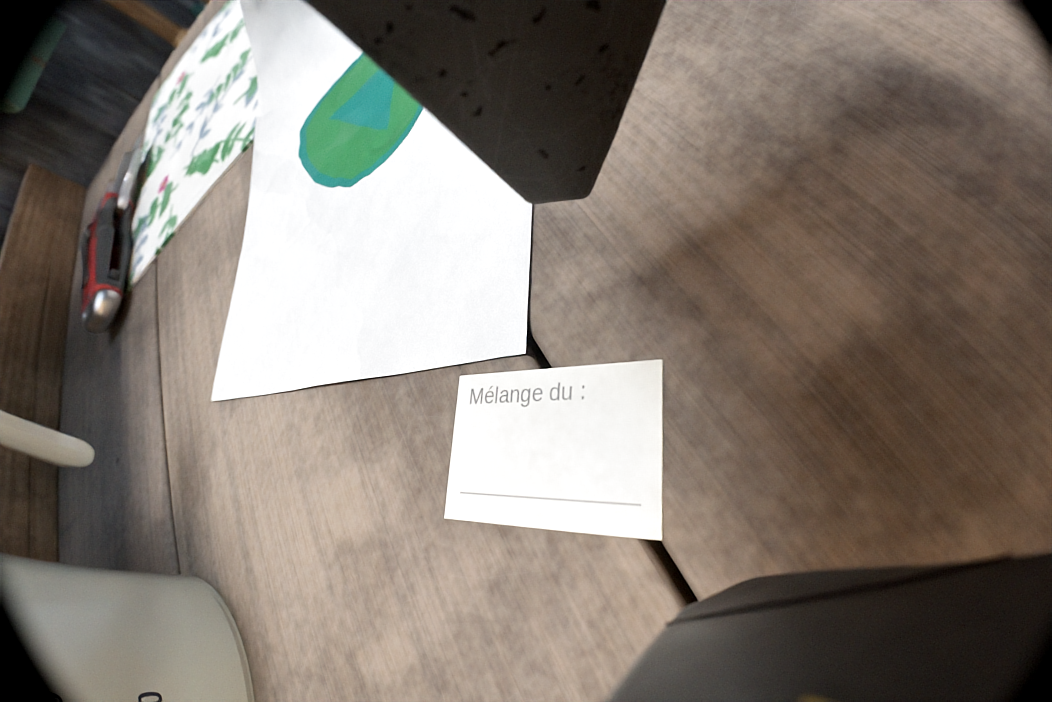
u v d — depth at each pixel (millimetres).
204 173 262
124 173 320
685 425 97
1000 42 82
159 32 800
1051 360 69
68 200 429
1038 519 64
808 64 103
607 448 103
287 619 139
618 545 97
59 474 284
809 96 101
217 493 175
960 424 74
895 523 75
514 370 121
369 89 188
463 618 110
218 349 201
